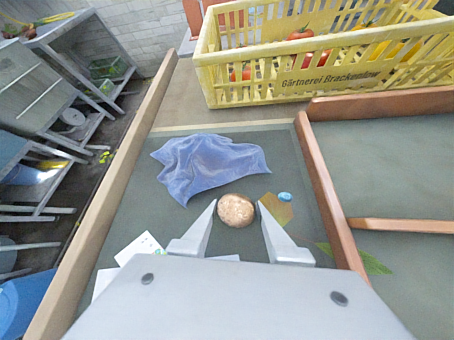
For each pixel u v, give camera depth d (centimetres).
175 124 30.9
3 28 120.8
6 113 93.1
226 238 17.5
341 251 13.6
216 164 20.5
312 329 5.5
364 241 15.4
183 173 19.1
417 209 16.1
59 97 121.2
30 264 103.2
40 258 104.3
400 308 12.6
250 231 17.5
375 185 18.0
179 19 157.7
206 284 7.3
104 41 180.4
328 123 24.0
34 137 150.3
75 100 167.9
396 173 18.4
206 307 6.3
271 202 18.7
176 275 7.8
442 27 16.3
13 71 96.2
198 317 6.0
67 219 117.5
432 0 25.2
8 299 61.5
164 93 37.2
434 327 11.8
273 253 9.5
